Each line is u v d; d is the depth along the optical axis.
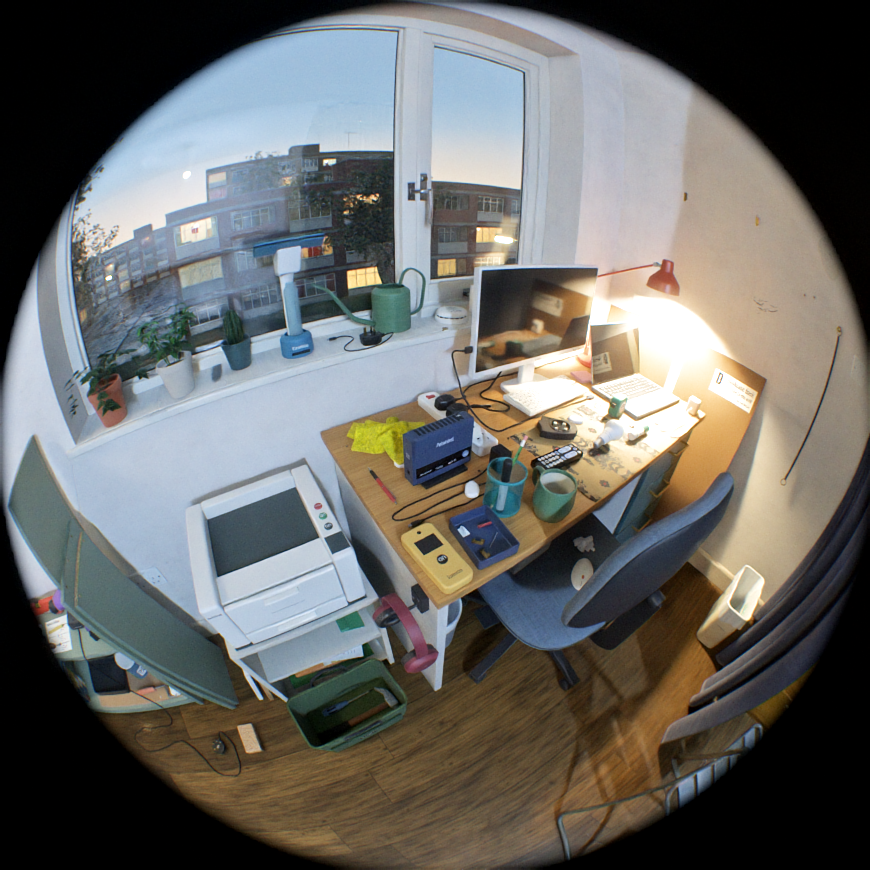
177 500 0.834
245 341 0.818
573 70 0.741
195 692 0.742
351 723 0.909
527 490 0.811
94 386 0.571
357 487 0.811
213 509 0.800
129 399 0.746
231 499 0.819
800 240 0.575
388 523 0.729
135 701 0.705
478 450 0.900
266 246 0.674
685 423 1.061
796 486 0.891
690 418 1.089
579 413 1.084
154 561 0.860
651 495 1.222
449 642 1.172
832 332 0.597
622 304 1.404
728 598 0.972
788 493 0.930
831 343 0.618
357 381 0.997
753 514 1.098
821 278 0.557
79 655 0.474
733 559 1.213
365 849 0.503
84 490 0.629
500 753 0.851
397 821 0.631
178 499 0.835
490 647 1.186
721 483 0.526
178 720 0.775
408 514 0.750
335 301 0.934
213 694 0.816
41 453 0.494
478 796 0.720
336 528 0.762
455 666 1.126
